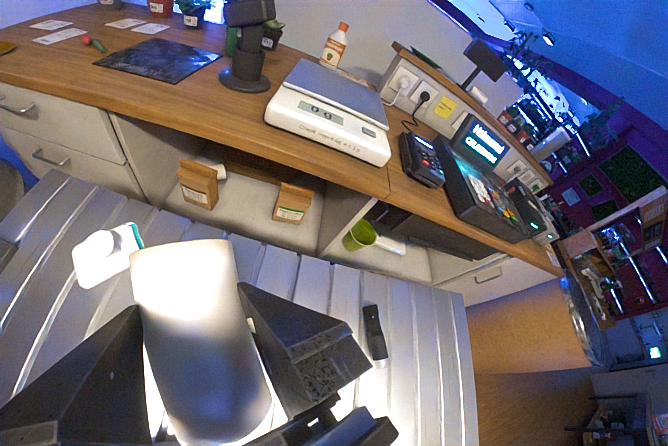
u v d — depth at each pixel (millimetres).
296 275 311
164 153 510
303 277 302
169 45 371
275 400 201
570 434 1264
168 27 424
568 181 2658
